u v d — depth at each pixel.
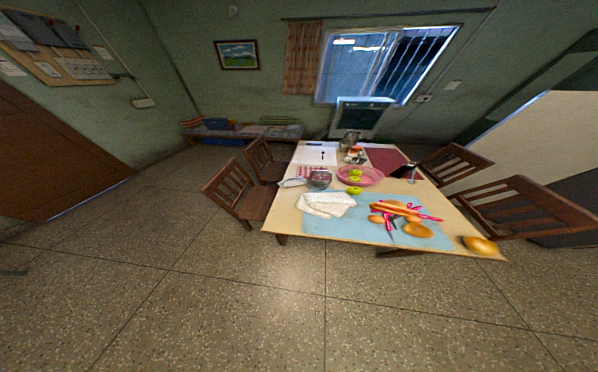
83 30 1.367
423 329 0.775
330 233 0.594
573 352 0.709
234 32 1.814
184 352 0.715
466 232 0.597
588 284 0.936
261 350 0.719
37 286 0.944
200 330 0.777
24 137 1.171
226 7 1.646
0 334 0.769
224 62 2.094
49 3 1.181
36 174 1.264
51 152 1.314
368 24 1.616
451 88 2.012
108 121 1.662
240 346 0.730
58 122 1.310
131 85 1.793
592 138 0.777
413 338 0.749
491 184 0.843
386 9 1.513
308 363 0.686
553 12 1.400
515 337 0.750
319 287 0.931
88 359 0.700
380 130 2.693
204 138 2.747
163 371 0.670
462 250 0.537
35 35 1.102
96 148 1.577
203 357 0.702
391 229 0.594
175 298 0.889
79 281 0.966
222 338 0.753
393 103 1.841
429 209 0.700
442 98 2.129
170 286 0.940
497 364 0.681
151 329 0.781
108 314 0.831
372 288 0.925
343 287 0.930
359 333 0.765
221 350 0.720
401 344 0.733
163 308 0.851
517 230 1.211
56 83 1.275
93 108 1.531
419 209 0.696
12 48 1.065
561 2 1.350
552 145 0.858
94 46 1.449
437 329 0.775
